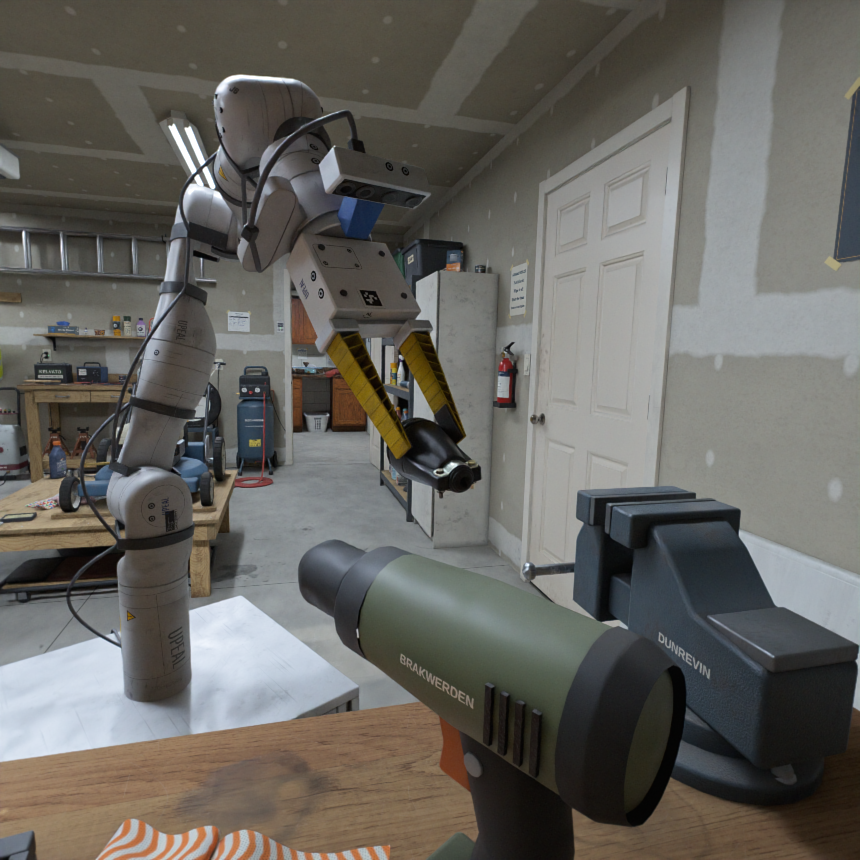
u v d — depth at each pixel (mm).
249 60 2470
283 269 5707
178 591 778
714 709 429
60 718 731
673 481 1867
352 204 439
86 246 5227
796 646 397
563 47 2309
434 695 227
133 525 724
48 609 2560
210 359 797
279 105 516
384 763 444
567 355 2558
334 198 466
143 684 765
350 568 284
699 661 444
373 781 425
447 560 3292
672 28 1846
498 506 3400
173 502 754
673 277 1845
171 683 781
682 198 1809
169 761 441
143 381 761
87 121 3174
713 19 1671
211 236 772
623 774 173
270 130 521
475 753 224
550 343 2716
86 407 5414
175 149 3392
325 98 2820
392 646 246
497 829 221
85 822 382
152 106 2959
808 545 1388
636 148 2040
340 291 430
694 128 1753
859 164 1253
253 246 450
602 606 597
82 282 5259
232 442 5812
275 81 521
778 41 1454
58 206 5096
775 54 1464
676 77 1830
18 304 5151
